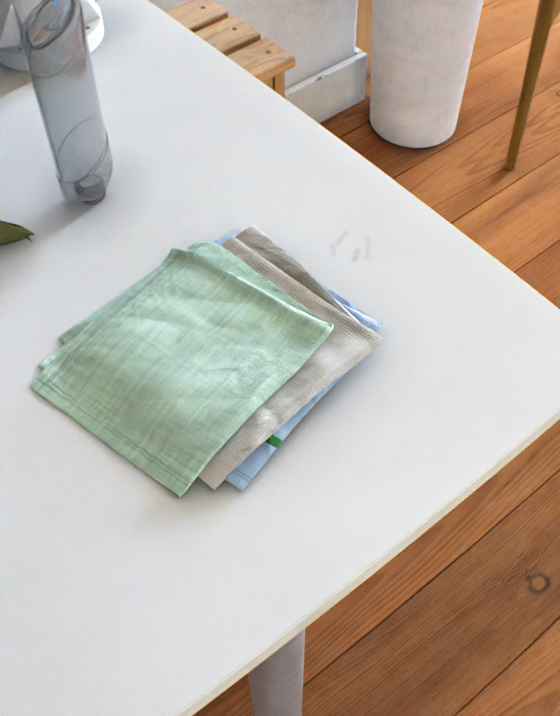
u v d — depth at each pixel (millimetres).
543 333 682
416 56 1703
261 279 700
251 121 843
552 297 1651
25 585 569
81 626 552
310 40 1788
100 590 566
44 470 620
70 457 626
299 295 688
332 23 1796
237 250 720
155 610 557
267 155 813
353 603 1307
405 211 765
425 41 1669
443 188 1834
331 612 1300
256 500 603
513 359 668
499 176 1854
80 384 658
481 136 1933
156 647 543
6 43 894
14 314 707
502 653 1253
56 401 654
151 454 622
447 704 1211
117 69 902
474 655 1253
